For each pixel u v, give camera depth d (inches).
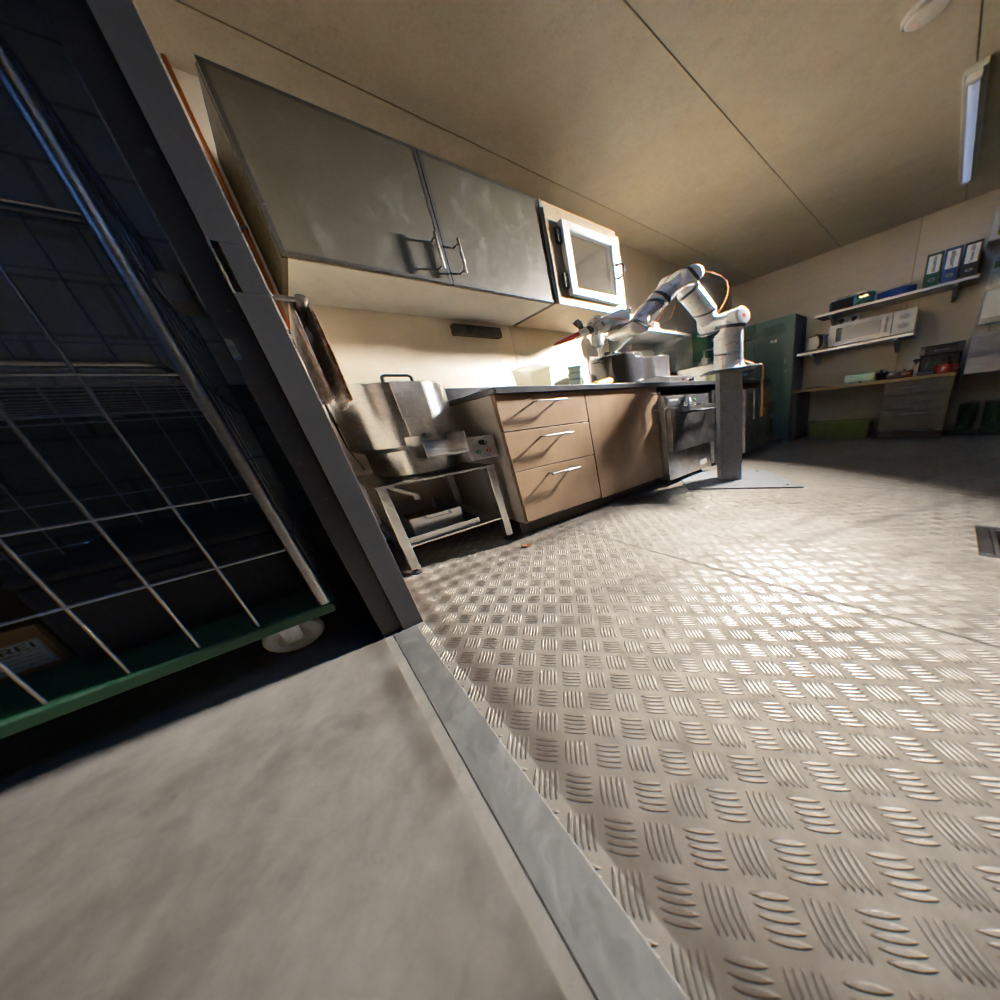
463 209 45.23
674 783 15.42
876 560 32.71
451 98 43.29
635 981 10.17
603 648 24.85
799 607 26.95
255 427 45.39
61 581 21.39
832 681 19.81
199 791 17.63
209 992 10.93
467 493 63.48
